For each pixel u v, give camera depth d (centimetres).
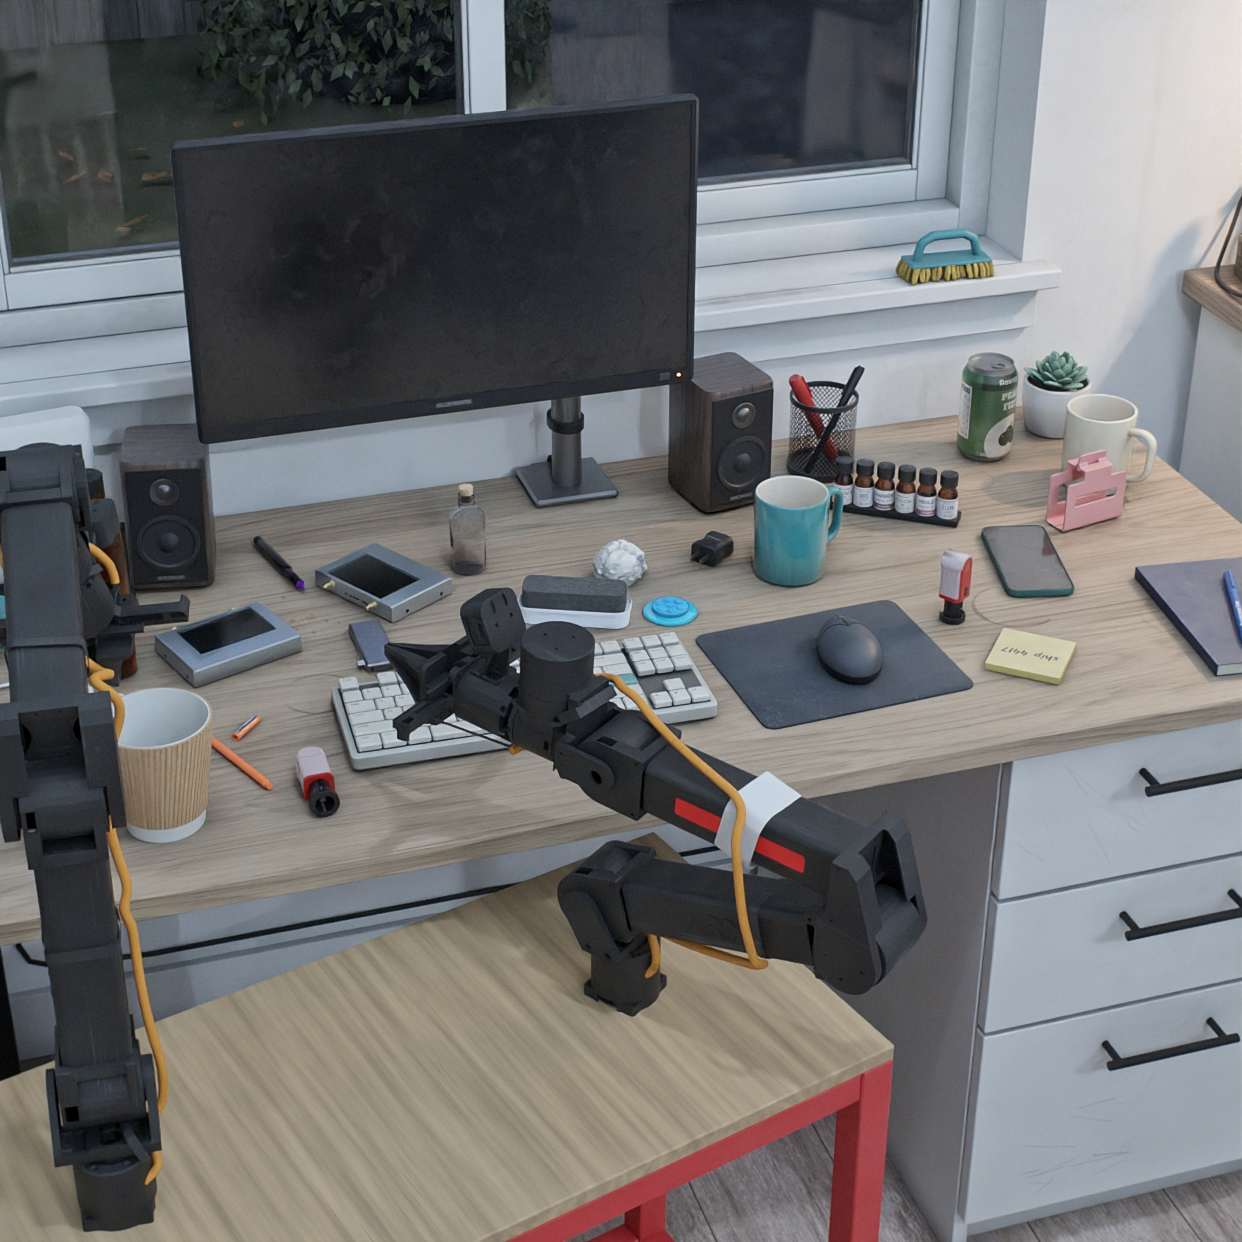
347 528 248.2
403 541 245.3
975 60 266.3
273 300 219.1
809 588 235.2
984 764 209.0
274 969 283.0
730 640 225.0
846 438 268.7
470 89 250.0
